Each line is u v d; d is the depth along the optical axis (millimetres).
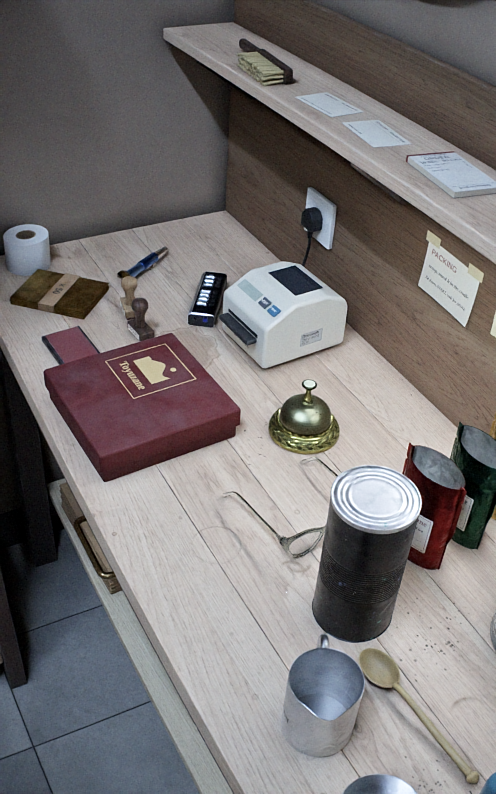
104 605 1801
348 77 1346
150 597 1048
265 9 1510
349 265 1498
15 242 1592
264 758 886
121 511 1159
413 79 1206
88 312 1534
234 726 915
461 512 1117
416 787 866
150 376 1309
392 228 1355
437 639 1021
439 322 1311
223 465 1244
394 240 1359
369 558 917
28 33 1467
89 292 1561
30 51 1489
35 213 1689
